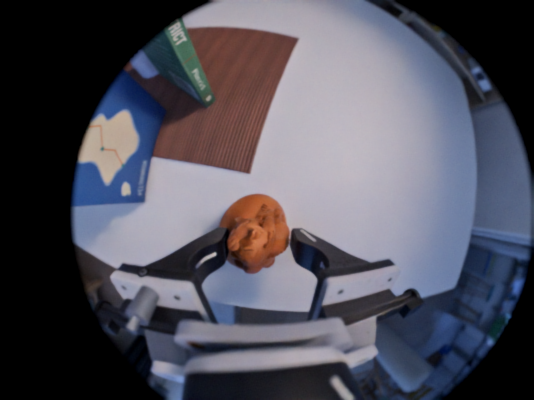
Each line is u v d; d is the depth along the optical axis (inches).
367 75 7.30
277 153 6.54
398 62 7.93
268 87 5.93
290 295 7.28
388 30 7.56
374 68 7.40
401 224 8.67
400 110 8.10
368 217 7.96
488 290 51.18
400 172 8.33
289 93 6.36
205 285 6.20
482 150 18.07
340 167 7.32
